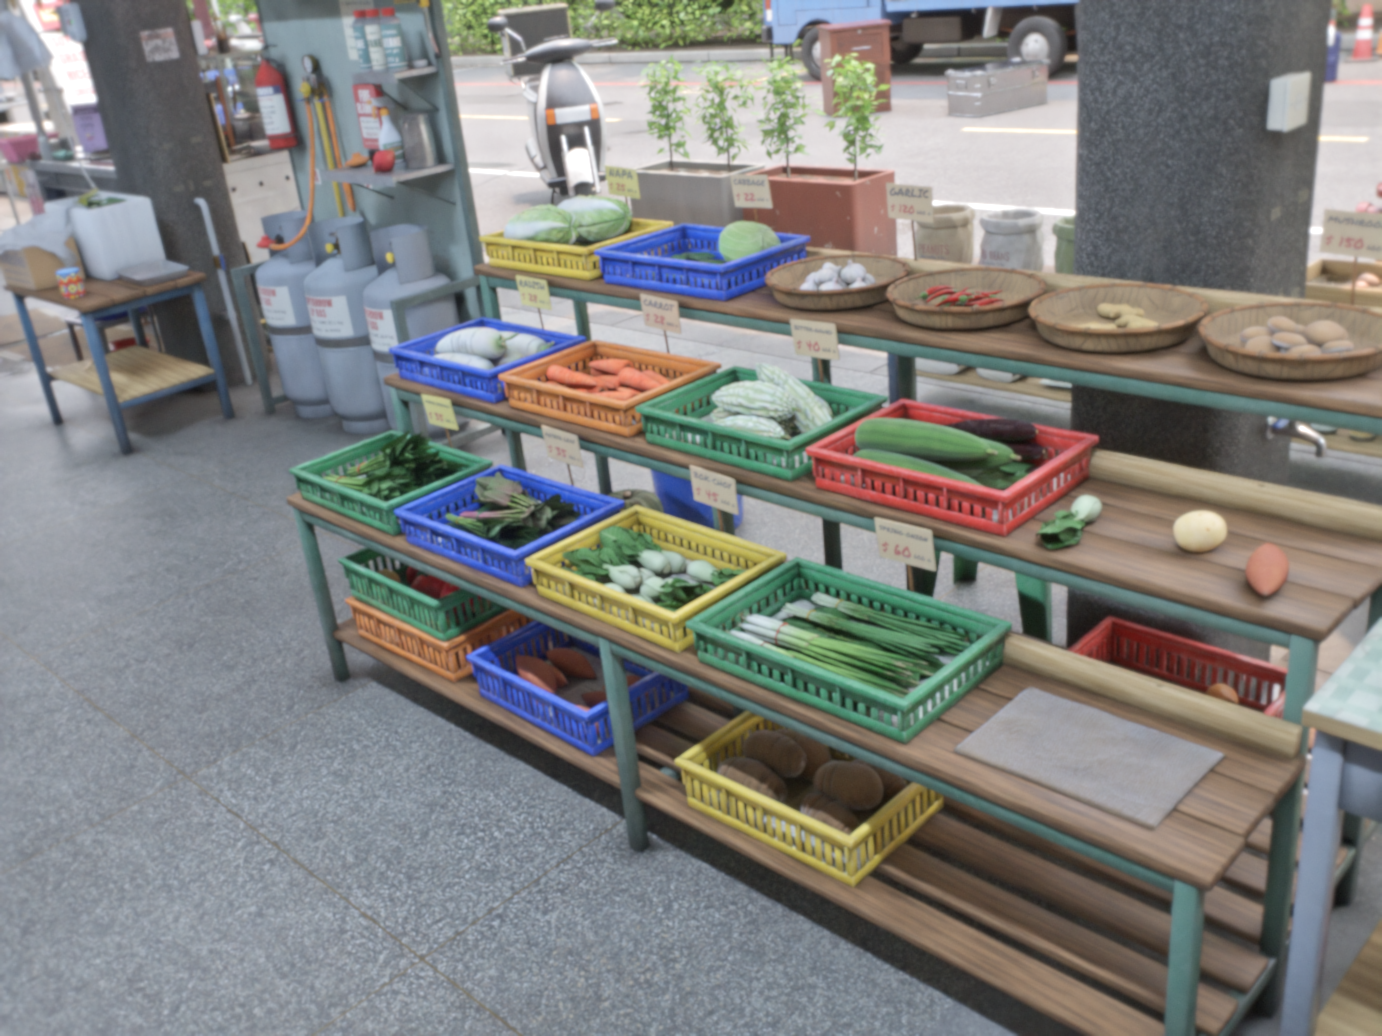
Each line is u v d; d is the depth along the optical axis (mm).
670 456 2520
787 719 2053
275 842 2669
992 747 1869
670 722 2677
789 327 2622
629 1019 2136
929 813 2298
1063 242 4081
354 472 3063
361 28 4248
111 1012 2270
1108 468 2188
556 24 8915
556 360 2932
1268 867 1904
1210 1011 1851
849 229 6032
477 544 2535
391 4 4325
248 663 3382
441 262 4668
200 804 2820
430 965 2297
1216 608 1807
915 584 3032
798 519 3855
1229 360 2027
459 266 4599
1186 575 1875
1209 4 2168
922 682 2046
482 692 2825
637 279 2908
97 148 7090
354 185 4886
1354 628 3001
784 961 2220
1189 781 1754
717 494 2413
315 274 4763
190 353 5611
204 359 5621
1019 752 1854
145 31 5141
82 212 5029
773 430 2388
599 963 2260
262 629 3551
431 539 2661
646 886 2431
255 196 6293
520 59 8024
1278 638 1762
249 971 2329
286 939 2397
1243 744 1825
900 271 2694
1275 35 2171
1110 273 2469
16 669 3481
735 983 2185
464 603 2885
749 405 2432
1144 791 1746
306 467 3026
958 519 2094
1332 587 1804
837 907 2328
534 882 2473
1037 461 2270
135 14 5100
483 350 2975
